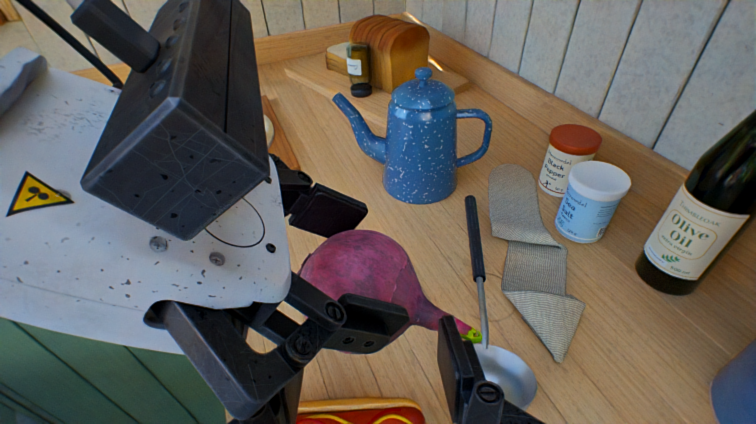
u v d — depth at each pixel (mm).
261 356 131
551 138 519
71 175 113
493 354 364
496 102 773
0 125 109
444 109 481
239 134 85
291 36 968
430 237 507
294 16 957
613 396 350
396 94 492
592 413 340
